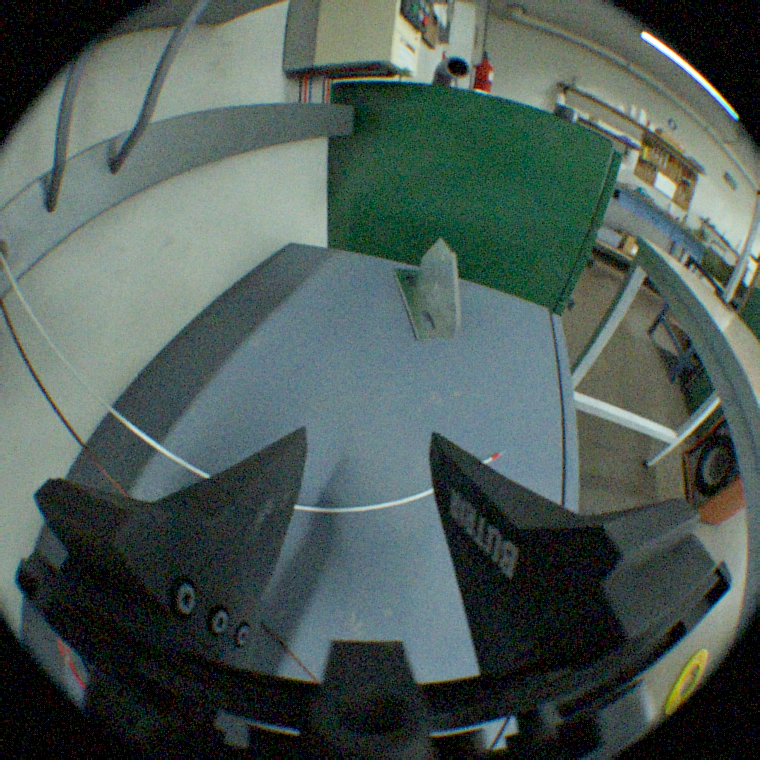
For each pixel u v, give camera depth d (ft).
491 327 0.990
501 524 0.174
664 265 1.102
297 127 0.776
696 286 0.992
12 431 0.278
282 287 1.060
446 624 0.418
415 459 0.653
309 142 1.105
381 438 0.682
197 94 0.456
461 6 2.182
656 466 2.803
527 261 1.372
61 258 0.354
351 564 0.493
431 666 0.357
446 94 0.882
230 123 0.523
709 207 4.278
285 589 0.446
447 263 0.892
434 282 1.028
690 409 3.452
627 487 2.633
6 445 0.251
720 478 1.828
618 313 1.795
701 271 2.966
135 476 0.536
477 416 0.740
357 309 0.992
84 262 0.432
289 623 0.401
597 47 2.241
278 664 0.338
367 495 0.590
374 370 0.817
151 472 0.553
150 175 0.405
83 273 0.441
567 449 0.696
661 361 4.423
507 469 0.645
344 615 0.424
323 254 1.253
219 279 0.991
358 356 0.847
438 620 0.424
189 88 0.413
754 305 1.594
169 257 0.722
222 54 0.397
